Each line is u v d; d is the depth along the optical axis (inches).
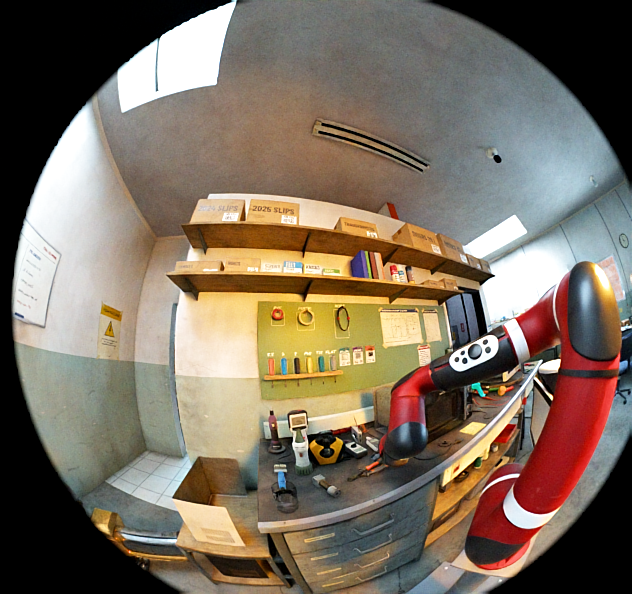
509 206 68.90
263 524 9.85
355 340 50.66
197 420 31.74
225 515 12.58
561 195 38.86
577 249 50.19
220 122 32.00
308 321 47.64
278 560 9.26
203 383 35.11
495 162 44.70
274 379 40.98
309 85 26.57
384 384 50.79
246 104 28.78
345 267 56.60
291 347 44.44
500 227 112.44
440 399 29.21
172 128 24.94
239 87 21.79
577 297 3.08
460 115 30.00
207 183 55.78
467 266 67.44
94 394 23.09
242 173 56.72
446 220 93.10
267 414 38.51
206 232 37.05
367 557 10.09
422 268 69.33
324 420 40.56
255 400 38.55
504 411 27.00
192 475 19.75
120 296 48.72
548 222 67.66
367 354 50.46
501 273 131.48
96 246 27.59
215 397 35.28
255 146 46.15
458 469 19.62
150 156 29.83
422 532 13.72
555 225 66.46
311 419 40.25
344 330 48.16
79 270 19.96
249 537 13.02
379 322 54.82
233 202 38.56
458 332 138.76
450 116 31.97
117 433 28.57
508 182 52.55
